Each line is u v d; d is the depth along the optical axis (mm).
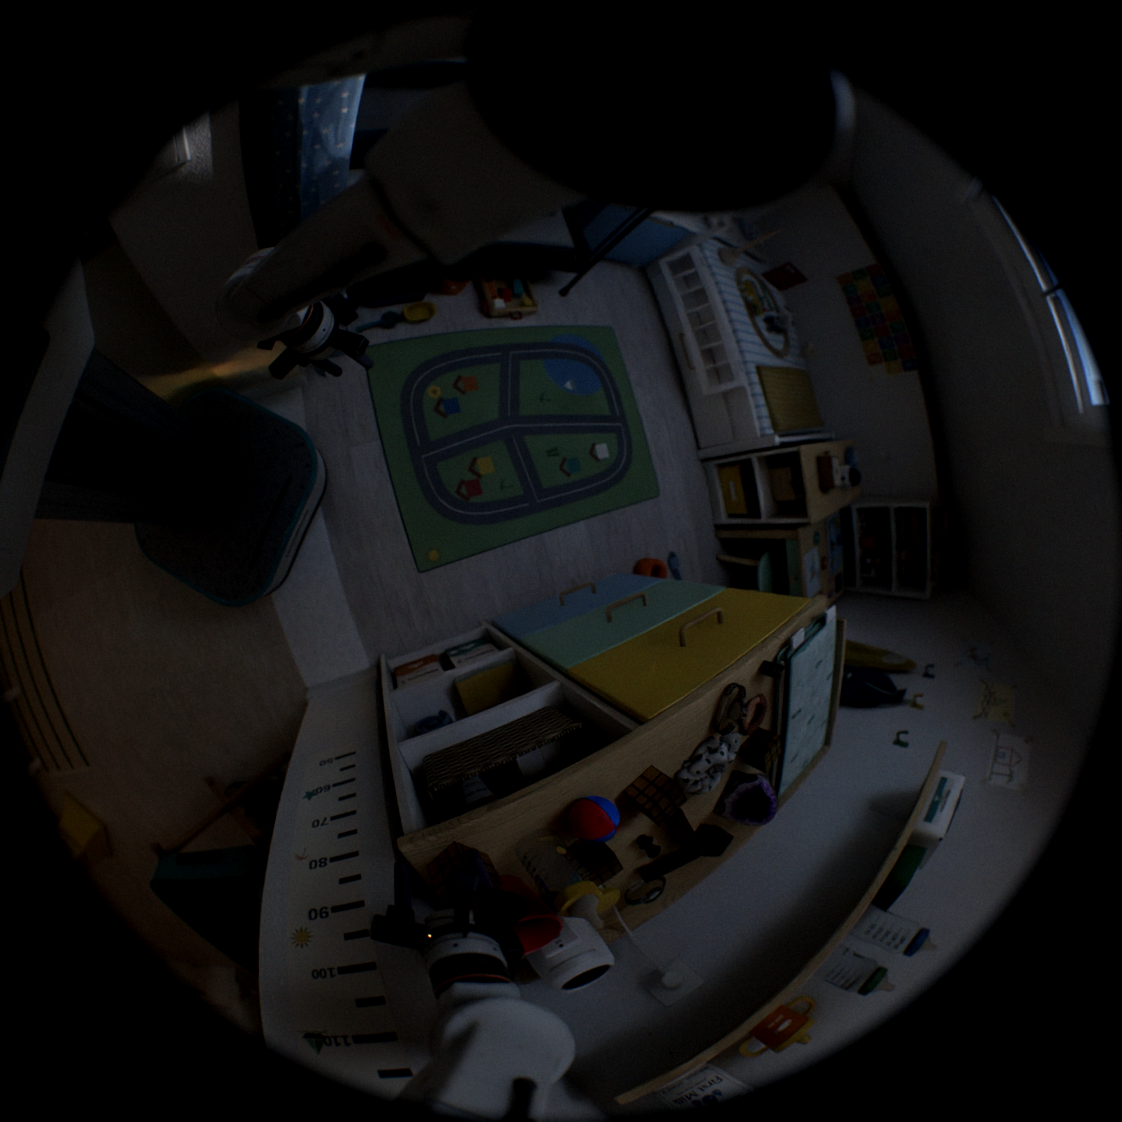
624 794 461
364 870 334
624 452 1485
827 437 1617
